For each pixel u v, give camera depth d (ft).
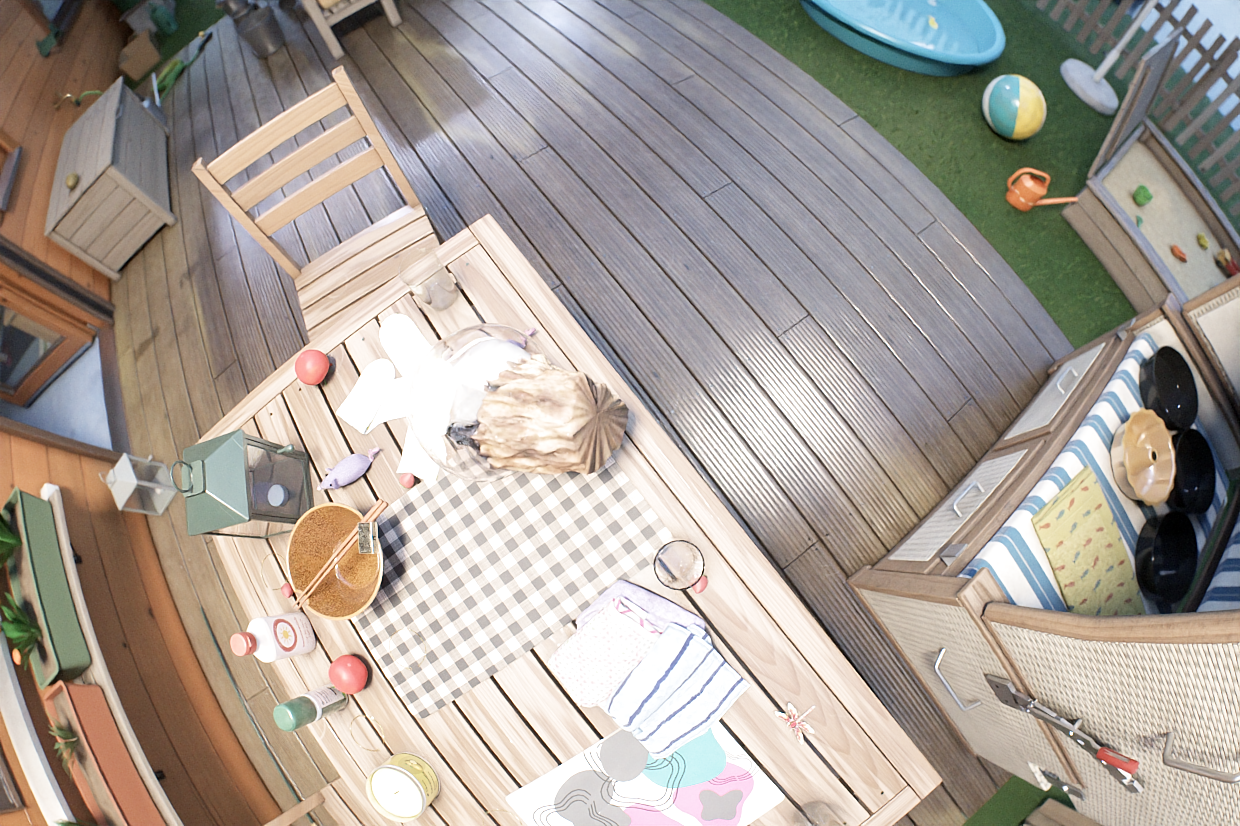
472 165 6.043
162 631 4.058
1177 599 2.556
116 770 2.018
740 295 5.426
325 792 2.766
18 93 3.682
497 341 2.087
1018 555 2.976
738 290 5.419
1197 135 5.704
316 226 5.897
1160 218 5.311
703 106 6.232
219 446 1.913
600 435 2.033
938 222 5.661
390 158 3.629
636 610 2.137
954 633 2.941
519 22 6.972
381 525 2.443
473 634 2.285
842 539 4.653
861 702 2.133
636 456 2.524
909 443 4.893
